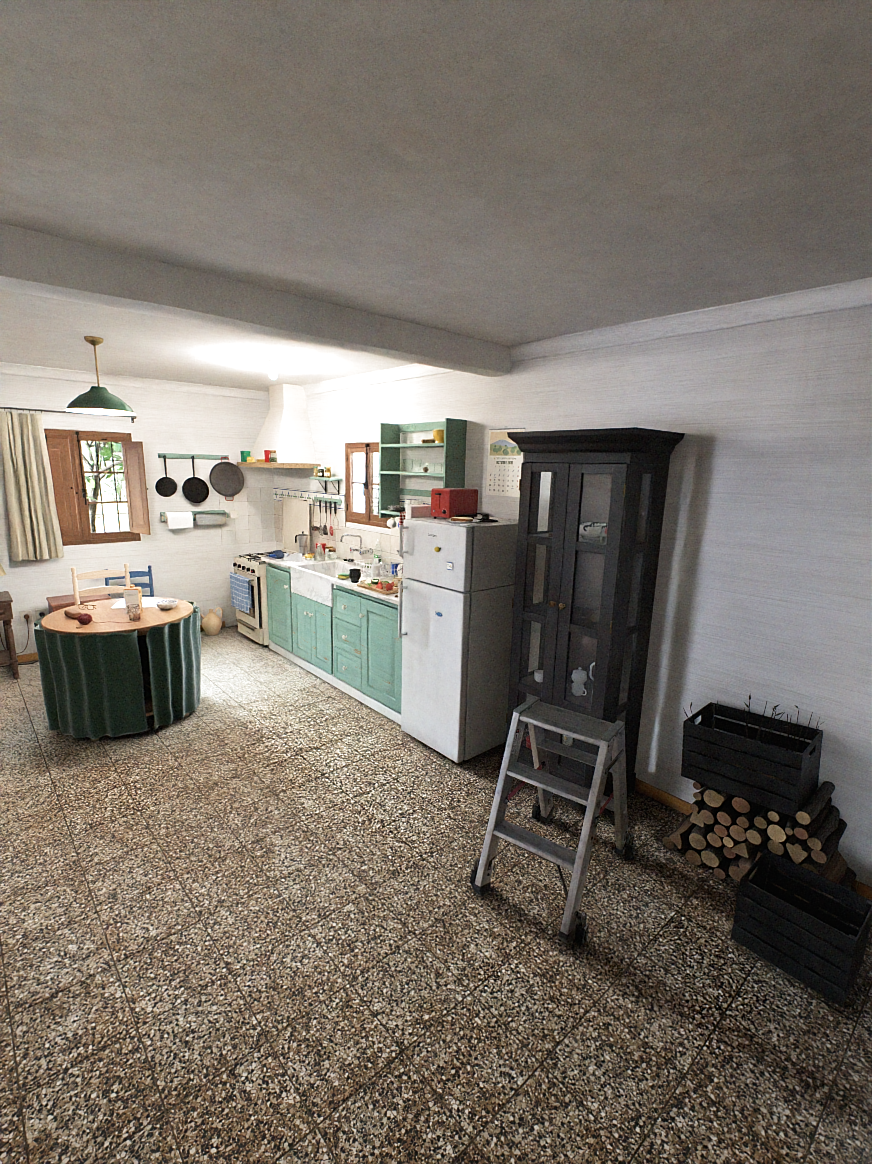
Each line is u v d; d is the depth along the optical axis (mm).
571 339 3082
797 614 2440
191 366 4389
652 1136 1517
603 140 1254
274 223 1732
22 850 2560
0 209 1674
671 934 2181
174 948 2066
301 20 936
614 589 2636
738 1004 1900
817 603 2378
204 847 2609
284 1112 1553
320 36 970
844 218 1604
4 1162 1428
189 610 3906
